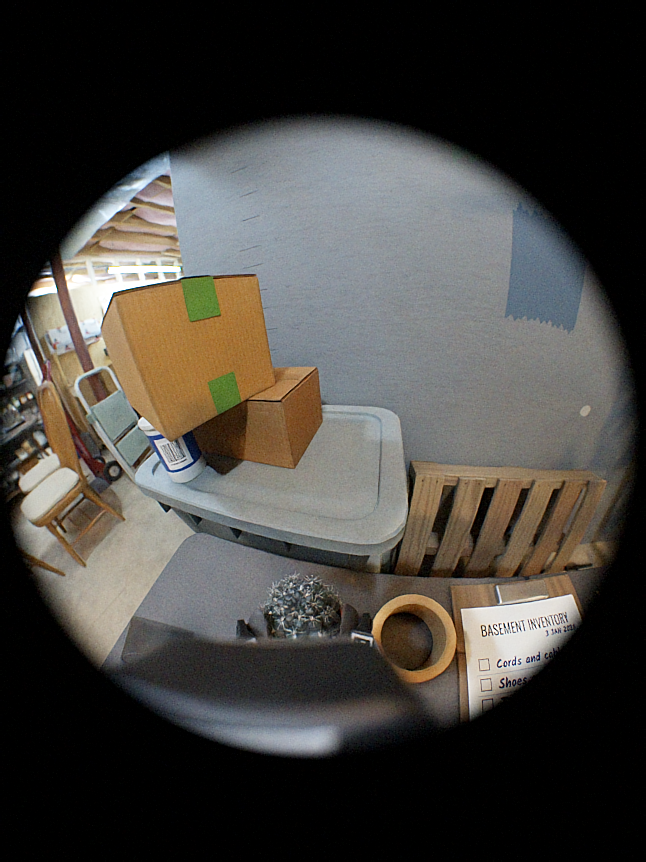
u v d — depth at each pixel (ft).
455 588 0.776
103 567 2.784
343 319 1.641
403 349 1.653
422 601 0.660
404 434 2.087
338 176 0.997
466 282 1.222
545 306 1.081
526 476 1.657
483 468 1.922
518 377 1.460
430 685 0.476
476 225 0.963
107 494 4.532
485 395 1.645
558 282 0.939
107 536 3.403
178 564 0.987
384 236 1.204
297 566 0.994
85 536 3.316
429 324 1.484
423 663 0.553
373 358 1.762
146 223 4.694
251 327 1.026
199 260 1.555
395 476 1.175
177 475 1.269
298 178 1.047
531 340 1.264
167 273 11.614
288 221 1.267
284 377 1.414
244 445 1.384
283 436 1.229
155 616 0.724
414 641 0.634
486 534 1.832
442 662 0.460
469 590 0.750
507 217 0.844
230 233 1.380
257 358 1.123
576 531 1.497
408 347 1.632
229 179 1.089
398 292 1.416
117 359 0.923
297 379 1.349
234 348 0.984
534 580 0.680
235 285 0.868
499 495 1.705
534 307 1.123
